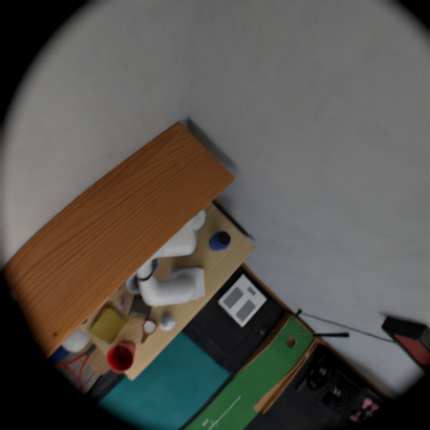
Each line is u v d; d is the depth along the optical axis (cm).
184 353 161.8
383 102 25.7
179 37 38.8
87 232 50.5
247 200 80.5
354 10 20.5
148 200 55.9
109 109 39.6
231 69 40.2
